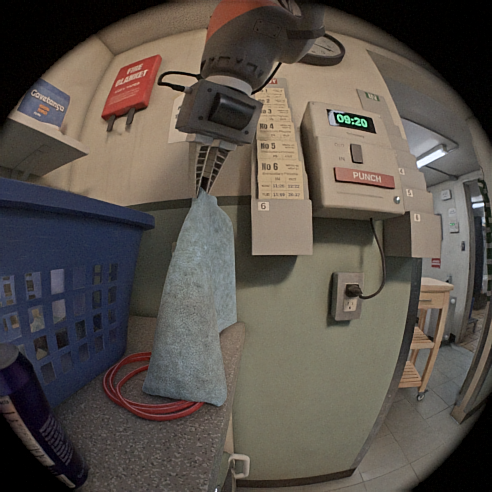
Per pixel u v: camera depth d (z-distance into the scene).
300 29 0.131
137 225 0.307
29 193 0.099
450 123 0.675
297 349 0.526
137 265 0.540
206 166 0.285
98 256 0.229
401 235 0.397
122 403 0.178
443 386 0.975
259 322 0.527
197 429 0.170
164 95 0.490
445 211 1.809
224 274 0.328
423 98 0.607
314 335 0.519
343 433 0.542
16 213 0.099
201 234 0.264
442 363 1.294
